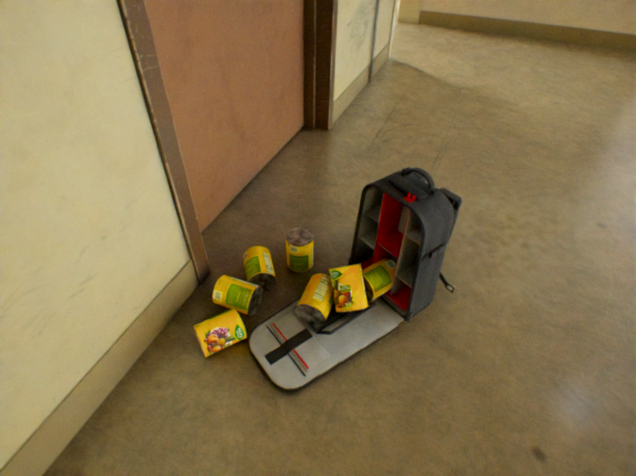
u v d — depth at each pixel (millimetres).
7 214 515
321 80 1562
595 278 1043
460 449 720
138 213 752
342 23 1528
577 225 1213
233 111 1155
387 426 753
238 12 1043
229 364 855
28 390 617
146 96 680
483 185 1380
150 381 823
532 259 1099
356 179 1408
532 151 1566
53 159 557
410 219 796
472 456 710
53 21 502
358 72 1929
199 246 968
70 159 583
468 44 2704
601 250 1126
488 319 944
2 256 523
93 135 609
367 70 2063
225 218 1239
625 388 805
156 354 872
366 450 720
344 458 710
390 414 771
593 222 1224
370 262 1050
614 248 1133
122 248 736
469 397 796
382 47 2263
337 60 1591
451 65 2359
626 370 837
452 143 1613
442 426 752
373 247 942
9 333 562
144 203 760
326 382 823
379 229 891
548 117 1810
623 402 782
